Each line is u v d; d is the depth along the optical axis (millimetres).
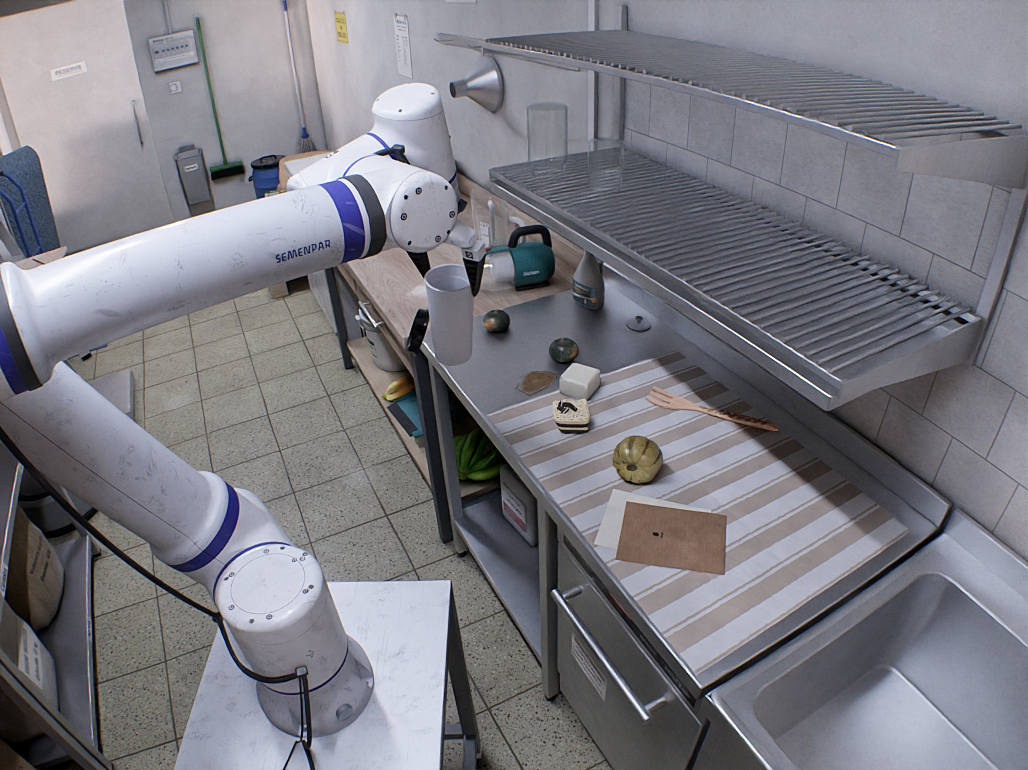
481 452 2361
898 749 1059
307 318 3771
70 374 731
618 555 1136
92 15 3671
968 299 978
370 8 3265
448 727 1574
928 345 891
